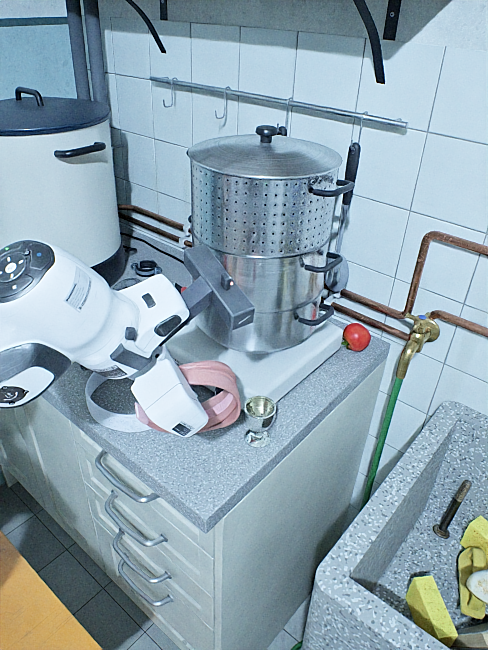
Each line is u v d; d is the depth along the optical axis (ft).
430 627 3.009
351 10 2.937
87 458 3.619
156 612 4.226
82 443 3.553
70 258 1.479
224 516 2.613
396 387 3.334
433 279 3.308
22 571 2.693
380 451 3.679
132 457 2.754
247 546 3.061
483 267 3.053
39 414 4.030
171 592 3.664
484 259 3.028
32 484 5.131
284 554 3.773
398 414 3.985
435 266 3.260
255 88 3.593
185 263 2.023
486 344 3.248
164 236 4.885
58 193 3.555
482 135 2.745
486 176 2.823
